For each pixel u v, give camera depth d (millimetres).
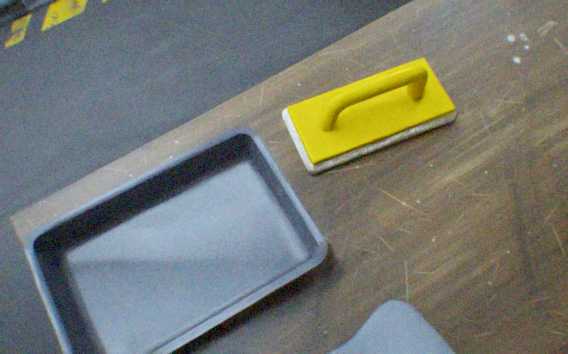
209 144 417
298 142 445
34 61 1454
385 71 463
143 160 453
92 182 445
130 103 1396
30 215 434
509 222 426
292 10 1516
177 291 404
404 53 495
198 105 1391
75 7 1530
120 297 403
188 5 1527
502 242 420
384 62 491
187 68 1439
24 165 1325
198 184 440
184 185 437
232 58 1451
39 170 1319
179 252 417
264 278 407
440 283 407
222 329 395
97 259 415
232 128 465
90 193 441
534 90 477
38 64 1450
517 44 497
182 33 1487
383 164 449
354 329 394
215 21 1503
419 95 447
